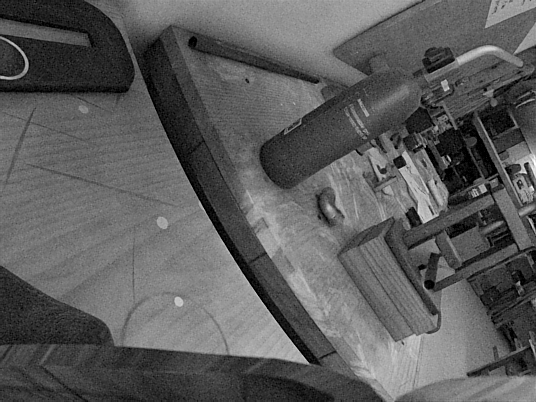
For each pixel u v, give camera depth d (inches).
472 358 159.46
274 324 10.54
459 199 253.69
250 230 13.77
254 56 17.04
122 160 6.63
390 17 25.72
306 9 17.53
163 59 11.19
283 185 15.93
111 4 6.83
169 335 6.39
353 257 18.96
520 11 39.72
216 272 8.97
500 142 221.88
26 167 3.83
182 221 8.32
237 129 14.10
